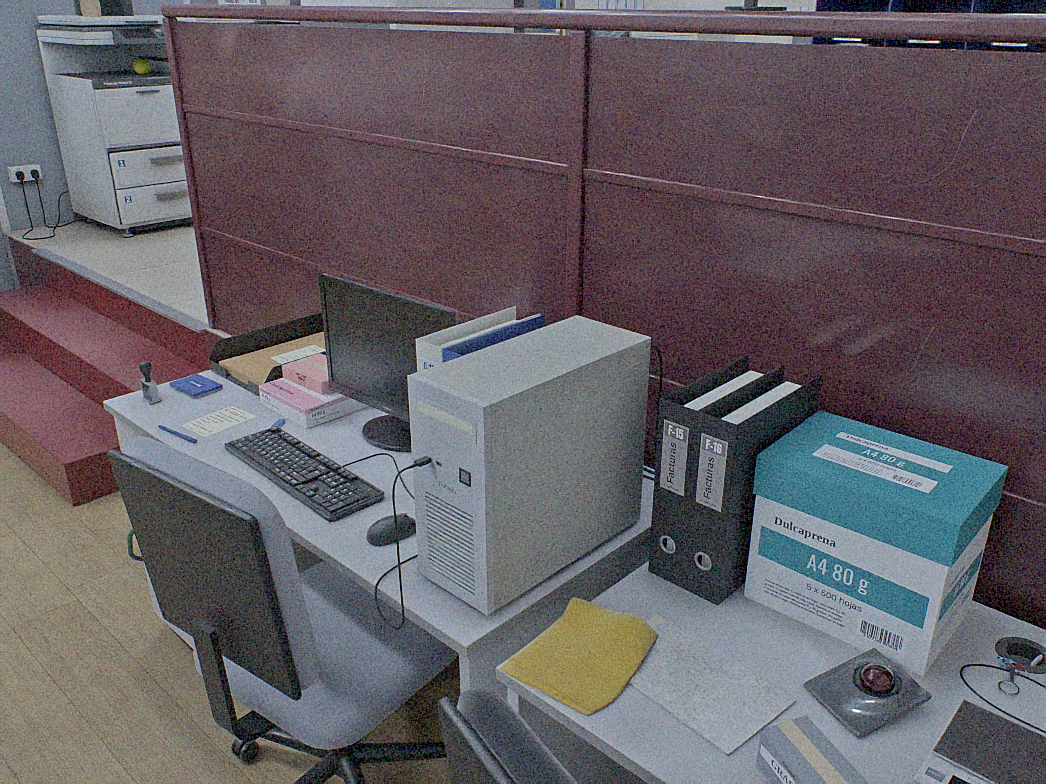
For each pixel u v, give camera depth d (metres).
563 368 1.486
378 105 2.362
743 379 1.626
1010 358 1.446
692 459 1.488
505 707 0.974
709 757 1.234
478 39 2.046
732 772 1.211
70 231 4.851
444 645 1.865
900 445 1.491
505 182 2.120
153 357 3.634
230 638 1.607
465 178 2.212
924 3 2.589
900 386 1.589
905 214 1.494
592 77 1.856
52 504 3.262
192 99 3.034
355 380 2.142
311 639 1.527
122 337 3.848
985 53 1.342
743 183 1.686
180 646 2.549
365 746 2.035
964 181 1.415
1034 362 1.422
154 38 4.423
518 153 2.064
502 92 2.043
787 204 1.628
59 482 3.280
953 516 1.285
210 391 2.365
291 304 2.978
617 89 1.821
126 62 4.974
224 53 2.810
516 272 2.184
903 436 1.522
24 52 4.659
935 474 1.399
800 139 1.583
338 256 2.701
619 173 1.872
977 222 1.420
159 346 3.750
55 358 3.855
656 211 1.843
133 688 2.392
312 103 2.564
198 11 2.814
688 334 1.879
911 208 1.485
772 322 1.730
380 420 2.191
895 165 1.482
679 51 1.698
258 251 3.010
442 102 2.189
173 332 3.618
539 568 1.572
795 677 1.382
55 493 3.335
